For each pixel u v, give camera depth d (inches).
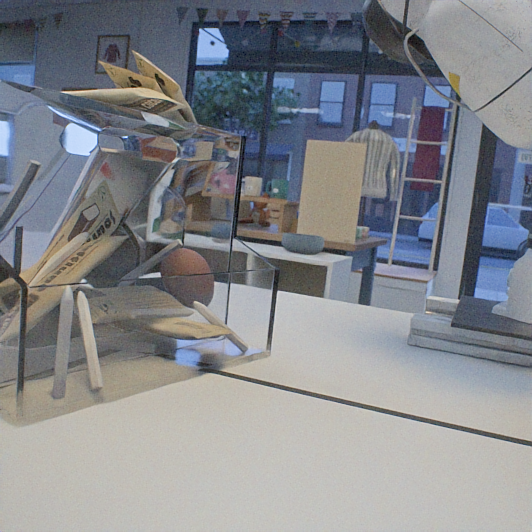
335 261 81.94
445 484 15.16
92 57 237.48
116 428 16.52
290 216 104.70
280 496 13.72
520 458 17.31
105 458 14.64
